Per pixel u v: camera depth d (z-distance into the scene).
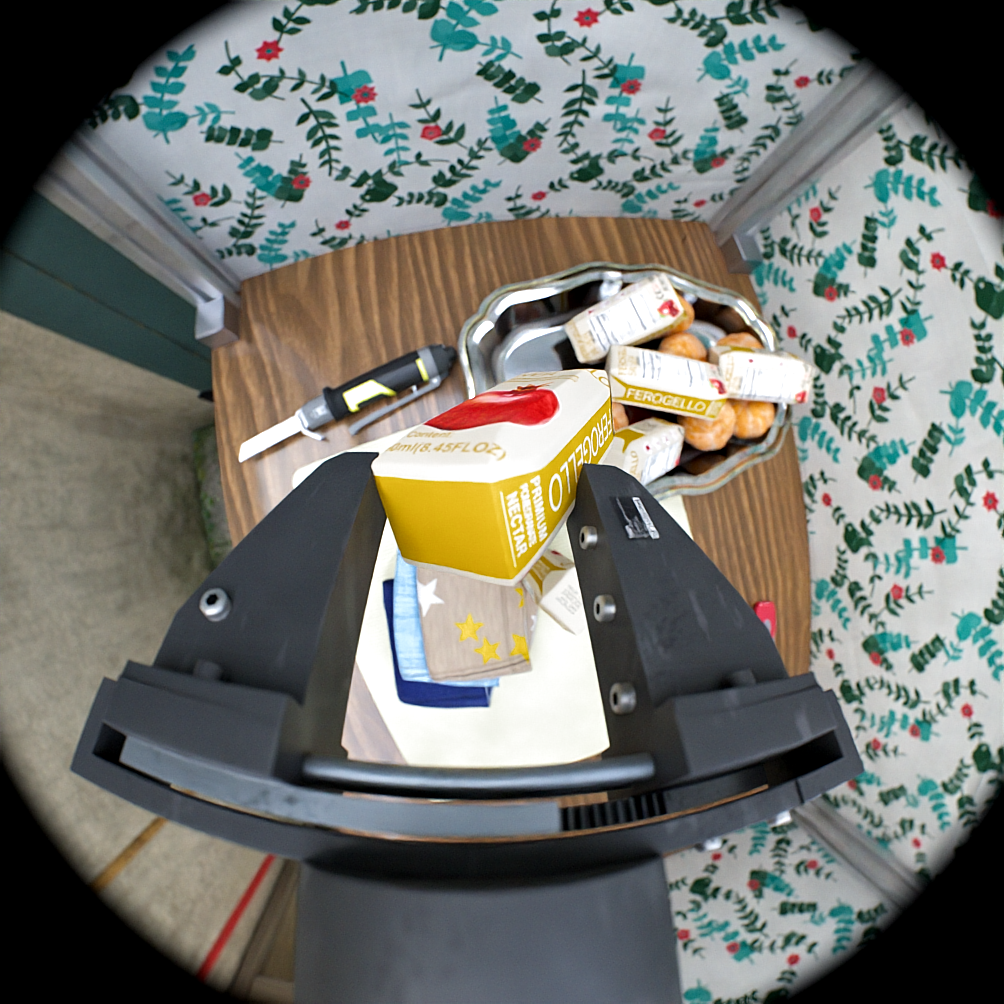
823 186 0.229
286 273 0.335
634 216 0.372
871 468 0.289
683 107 0.201
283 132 0.173
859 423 0.294
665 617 0.072
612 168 0.287
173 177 0.162
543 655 0.362
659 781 0.051
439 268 0.352
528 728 0.362
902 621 0.258
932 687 0.211
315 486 0.091
